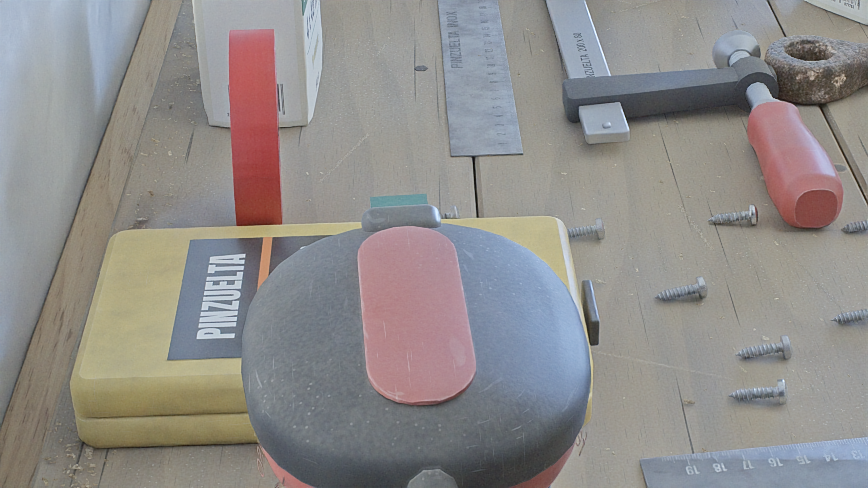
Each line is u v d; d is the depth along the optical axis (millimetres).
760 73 795
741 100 803
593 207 732
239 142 649
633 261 691
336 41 896
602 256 695
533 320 400
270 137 650
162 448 587
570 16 889
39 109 741
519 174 760
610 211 728
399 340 386
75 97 816
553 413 375
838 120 802
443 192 746
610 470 571
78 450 587
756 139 753
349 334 391
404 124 807
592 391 612
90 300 674
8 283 678
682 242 704
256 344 401
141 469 576
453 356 381
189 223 726
